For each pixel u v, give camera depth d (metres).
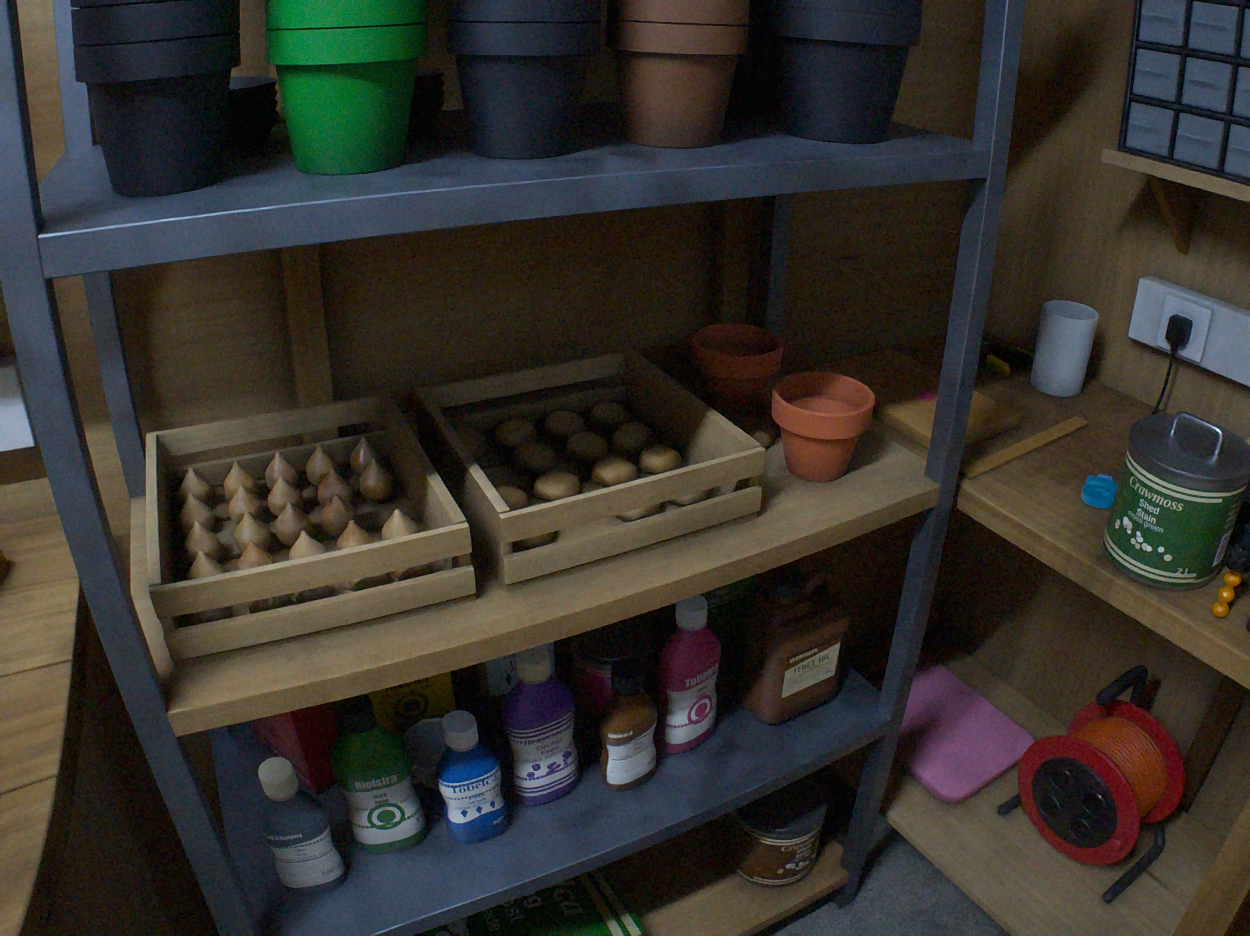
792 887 1.258
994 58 0.881
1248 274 1.179
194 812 0.614
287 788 0.751
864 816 1.233
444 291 1.087
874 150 0.845
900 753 1.415
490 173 0.655
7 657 0.625
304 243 0.558
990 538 1.696
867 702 1.194
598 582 0.826
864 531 0.977
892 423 1.210
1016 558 1.640
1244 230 1.176
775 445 1.111
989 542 1.699
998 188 0.926
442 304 1.090
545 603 0.788
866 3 0.804
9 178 0.434
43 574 0.734
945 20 1.415
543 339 1.185
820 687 1.161
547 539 0.854
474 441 1.007
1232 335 1.176
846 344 1.507
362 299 1.030
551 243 1.150
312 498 0.899
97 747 0.640
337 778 0.823
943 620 1.834
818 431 0.980
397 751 0.847
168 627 0.621
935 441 1.030
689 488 0.878
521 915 1.078
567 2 0.667
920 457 1.096
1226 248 1.206
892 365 1.372
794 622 1.106
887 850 1.454
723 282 1.275
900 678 1.131
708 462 0.887
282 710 0.640
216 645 0.642
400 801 0.863
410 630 0.730
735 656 1.285
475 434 1.017
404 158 0.700
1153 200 1.308
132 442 0.844
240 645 0.655
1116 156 1.133
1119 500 0.899
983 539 1.712
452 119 0.909
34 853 0.474
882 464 1.075
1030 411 1.277
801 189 0.779
